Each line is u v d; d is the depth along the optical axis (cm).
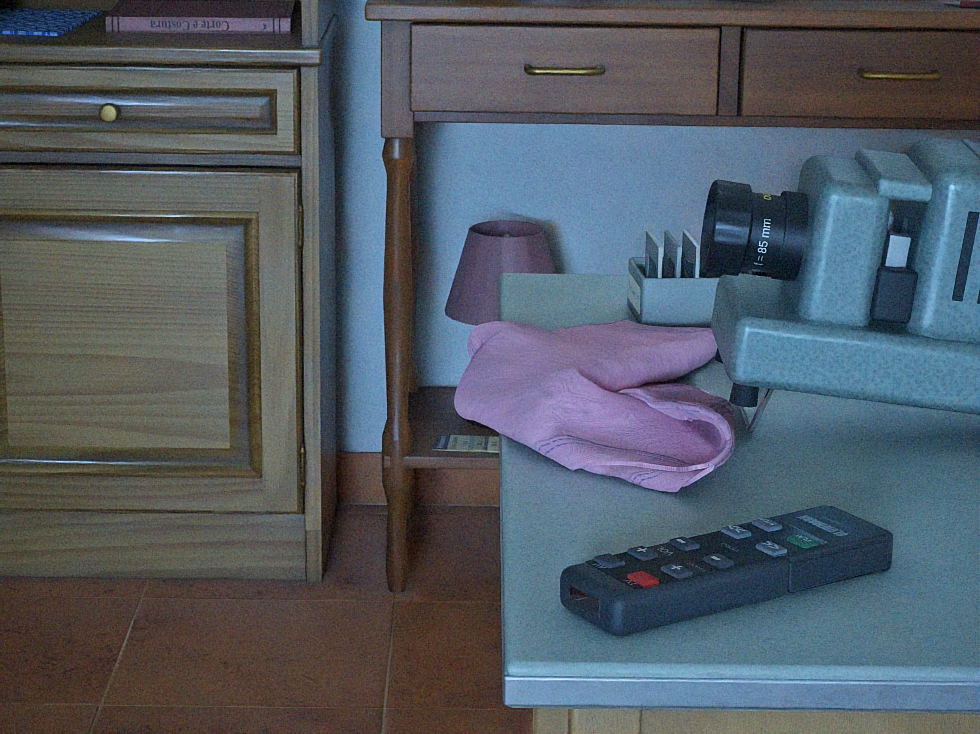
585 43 285.8
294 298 298.4
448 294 333.6
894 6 288.3
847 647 103.1
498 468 303.2
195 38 294.8
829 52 286.2
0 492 305.8
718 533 110.6
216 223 296.0
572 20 284.6
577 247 331.7
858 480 124.8
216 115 291.5
